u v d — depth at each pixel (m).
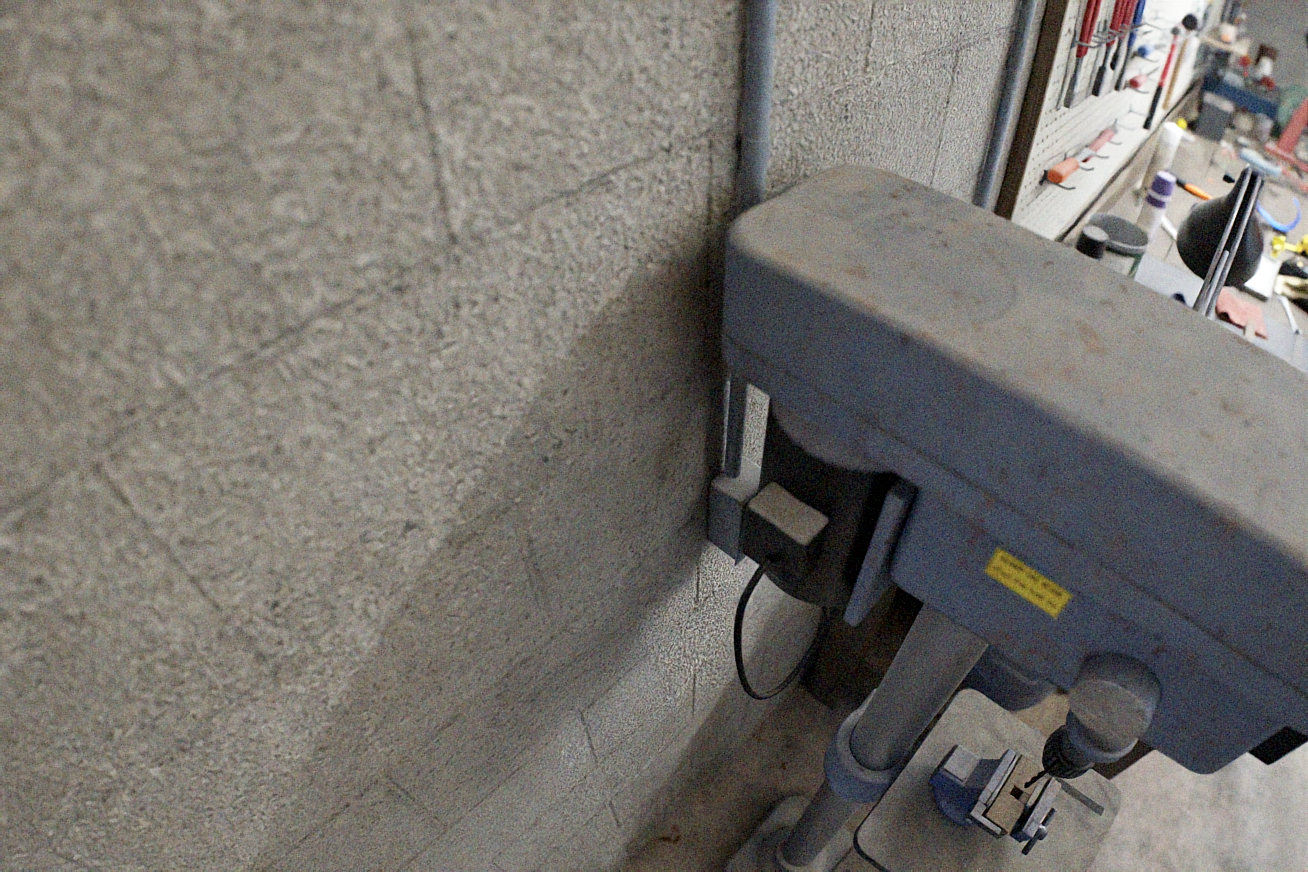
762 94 0.441
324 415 0.336
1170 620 0.328
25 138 0.172
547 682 0.678
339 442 0.352
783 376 0.459
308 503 0.354
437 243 0.340
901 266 0.413
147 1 0.182
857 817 1.524
